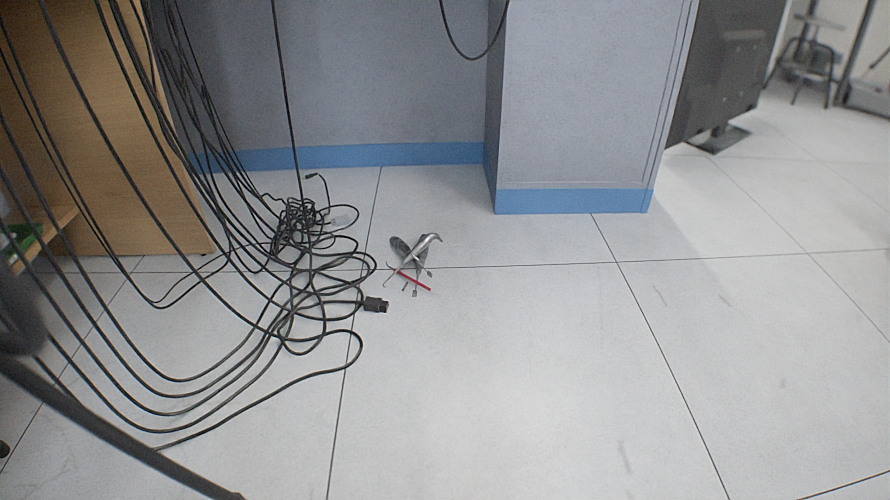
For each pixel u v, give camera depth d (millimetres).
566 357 782
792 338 797
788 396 685
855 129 1932
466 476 601
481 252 1035
